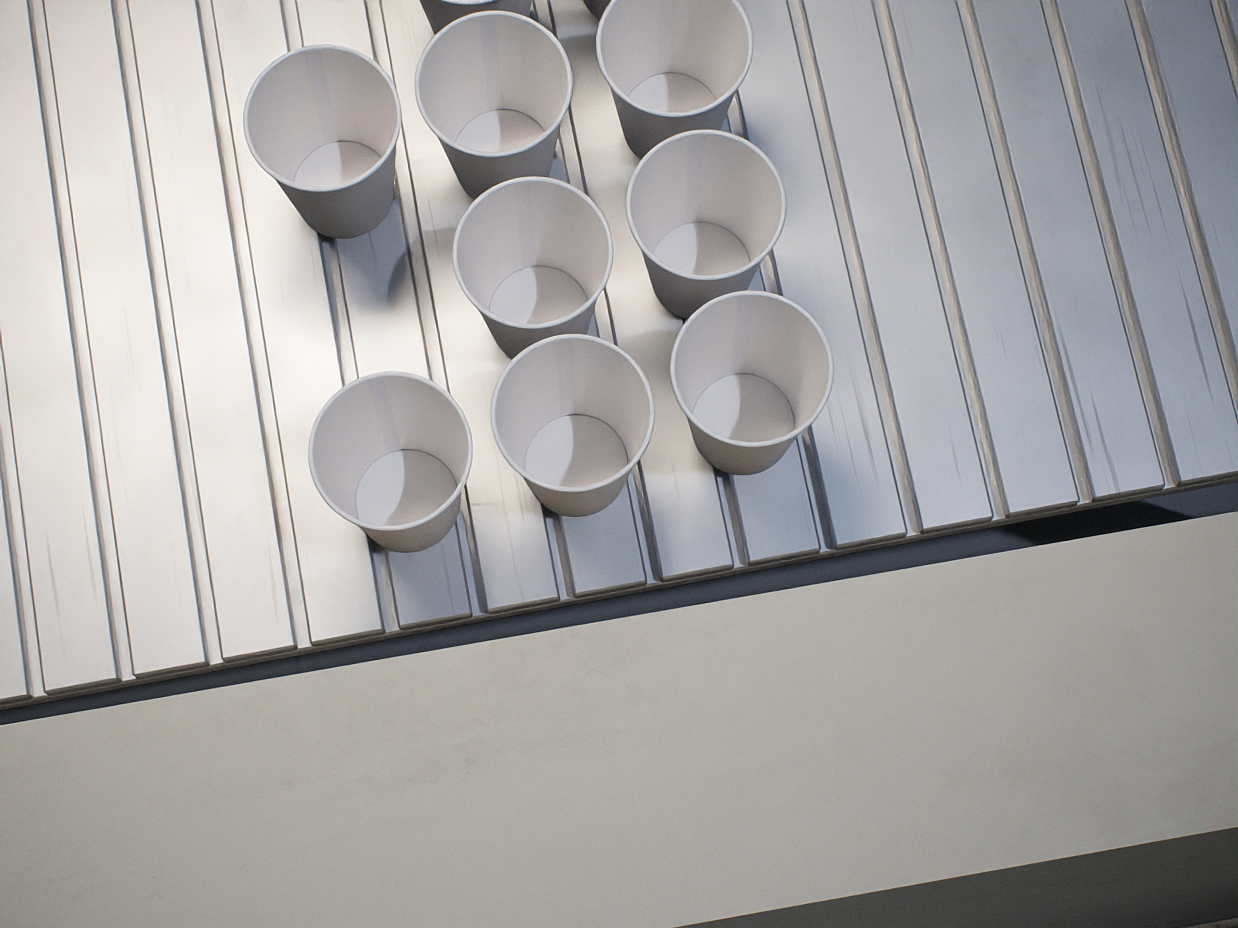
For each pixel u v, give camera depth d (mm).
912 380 1431
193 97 1483
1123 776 1146
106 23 1497
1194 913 1858
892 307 1443
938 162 1468
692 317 1323
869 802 1143
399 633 1407
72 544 1407
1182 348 1435
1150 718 1153
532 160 1388
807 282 1448
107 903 1133
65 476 1418
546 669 1161
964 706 1155
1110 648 1162
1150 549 1175
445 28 1371
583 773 1148
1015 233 1468
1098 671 1159
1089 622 1166
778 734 1152
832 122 1476
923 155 1470
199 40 1493
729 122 1478
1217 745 1149
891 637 1164
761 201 1384
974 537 1912
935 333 1439
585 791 1145
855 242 1458
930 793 1144
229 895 1133
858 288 1459
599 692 1158
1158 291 1445
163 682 1885
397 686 1159
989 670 1160
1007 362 1434
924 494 1412
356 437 1368
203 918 1130
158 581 1401
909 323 1441
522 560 1403
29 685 1388
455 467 1390
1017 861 1135
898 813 1142
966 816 1141
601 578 1400
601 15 1485
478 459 1419
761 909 1130
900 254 1452
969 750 1149
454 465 1390
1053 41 1502
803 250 1453
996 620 1166
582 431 1415
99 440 1437
